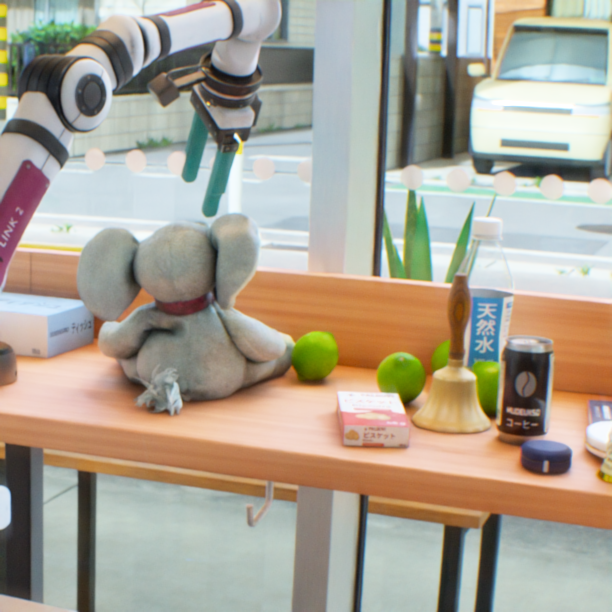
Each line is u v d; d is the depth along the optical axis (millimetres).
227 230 1549
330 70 1766
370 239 1905
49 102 1315
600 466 1370
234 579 3605
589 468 1364
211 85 1557
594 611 3387
